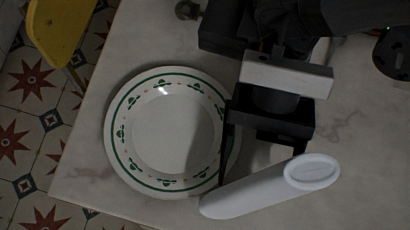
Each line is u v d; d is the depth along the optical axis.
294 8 0.476
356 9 0.439
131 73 0.755
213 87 0.735
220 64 0.765
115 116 0.718
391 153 0.732
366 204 0.709
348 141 0.735
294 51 0.535
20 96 1.538
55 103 1.535
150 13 0.786
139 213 0.695
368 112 0.750
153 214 0.695
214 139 0.724
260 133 0.609
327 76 0.500
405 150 0.734
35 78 1.557
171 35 0.776
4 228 1.422
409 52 0.536
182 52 0.768
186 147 0.720
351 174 0.721
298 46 0.530
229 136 0.608
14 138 1.499
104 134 0.708
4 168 1.472
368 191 0.715
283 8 0.481
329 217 0.702
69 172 0.708
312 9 0.457
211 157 0.712
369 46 0.782
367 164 0.726
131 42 0.770
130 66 0.759
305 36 0.516
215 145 0.719
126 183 0.707
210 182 0.694
